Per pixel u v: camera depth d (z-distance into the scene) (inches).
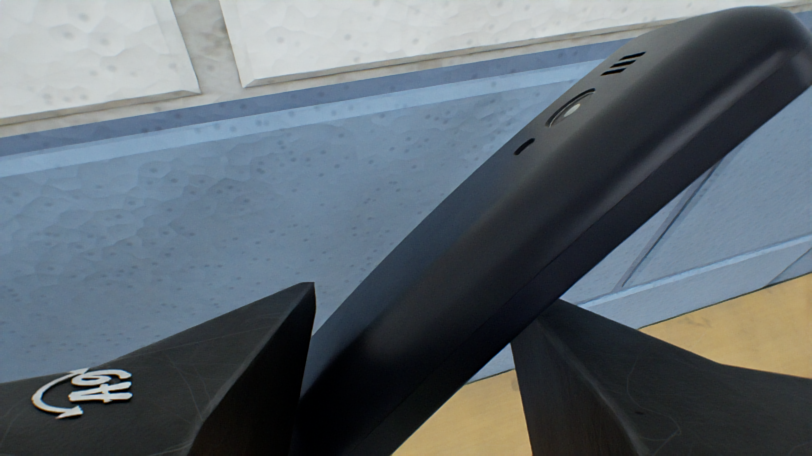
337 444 2.99
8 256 6.10
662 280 15.33
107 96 4.93
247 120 5.77
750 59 2.66
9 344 7.44
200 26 4.82
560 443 2.48
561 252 2.79
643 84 2.93
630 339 2.60
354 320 3.60
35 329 7.36
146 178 5.85
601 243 2.80
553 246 2.79
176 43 4.79
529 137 3.75
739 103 2.67
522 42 6.12
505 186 3.23
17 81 4.54
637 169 2.73
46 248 6.20
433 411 2.96
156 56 4.78
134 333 8.27
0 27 4.15
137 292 7.46
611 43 6.78
